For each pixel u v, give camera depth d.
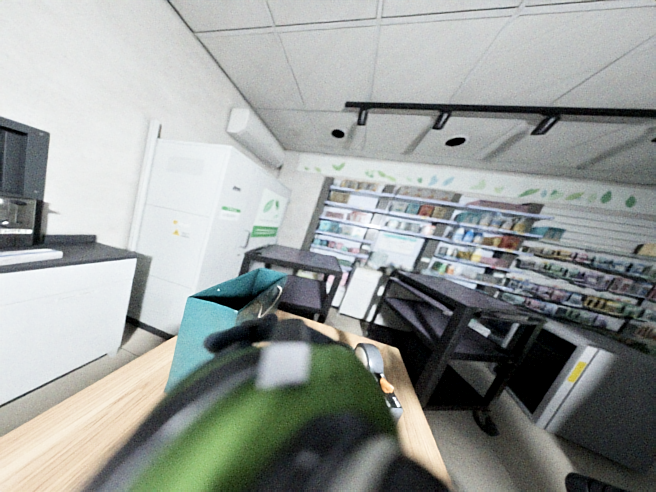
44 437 0.224
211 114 1.285
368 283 1.748
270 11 0.833
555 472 0.804
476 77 0.950
